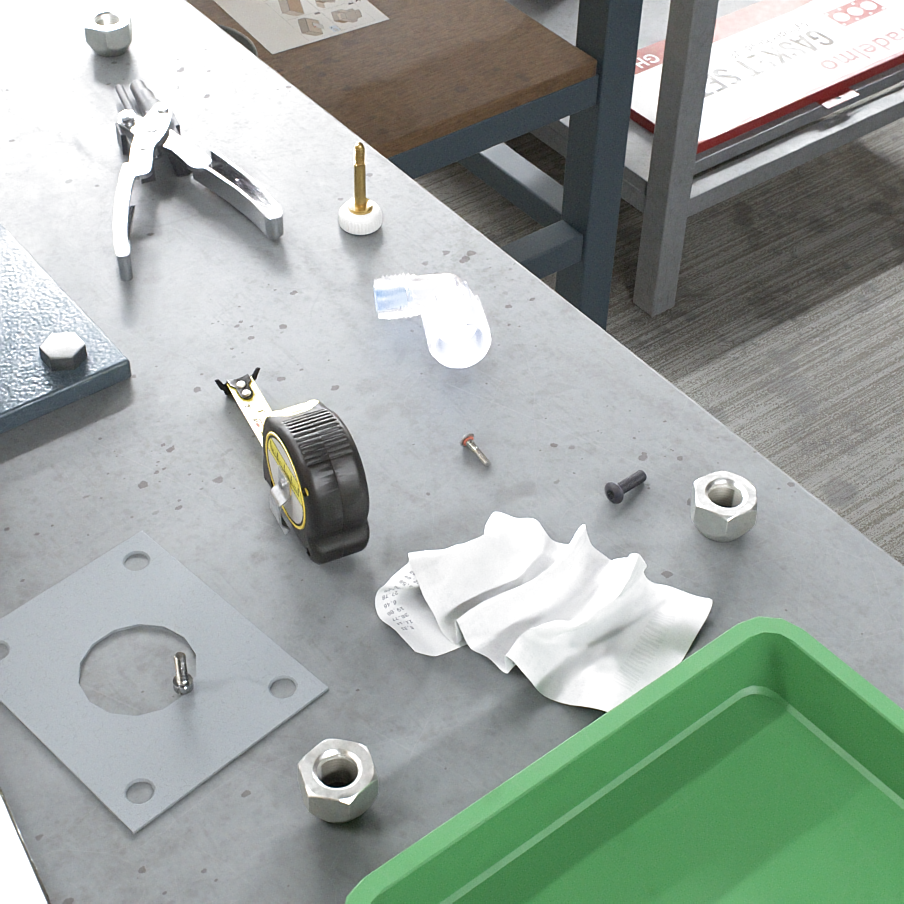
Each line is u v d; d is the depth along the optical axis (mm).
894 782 647
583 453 793
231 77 1030
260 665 694
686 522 762
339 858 629
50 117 993
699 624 713
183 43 1058
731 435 805
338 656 700
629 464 789
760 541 754
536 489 775
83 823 638
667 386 830
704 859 628
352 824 640
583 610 712
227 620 711
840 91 2270
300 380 827
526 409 815
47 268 887
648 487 778
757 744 667
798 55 2309
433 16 1900
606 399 822
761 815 643
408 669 696
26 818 639
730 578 737
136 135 947
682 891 618
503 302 875
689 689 650
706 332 2187
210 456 786
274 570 734
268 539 748
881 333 2194
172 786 649
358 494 711
